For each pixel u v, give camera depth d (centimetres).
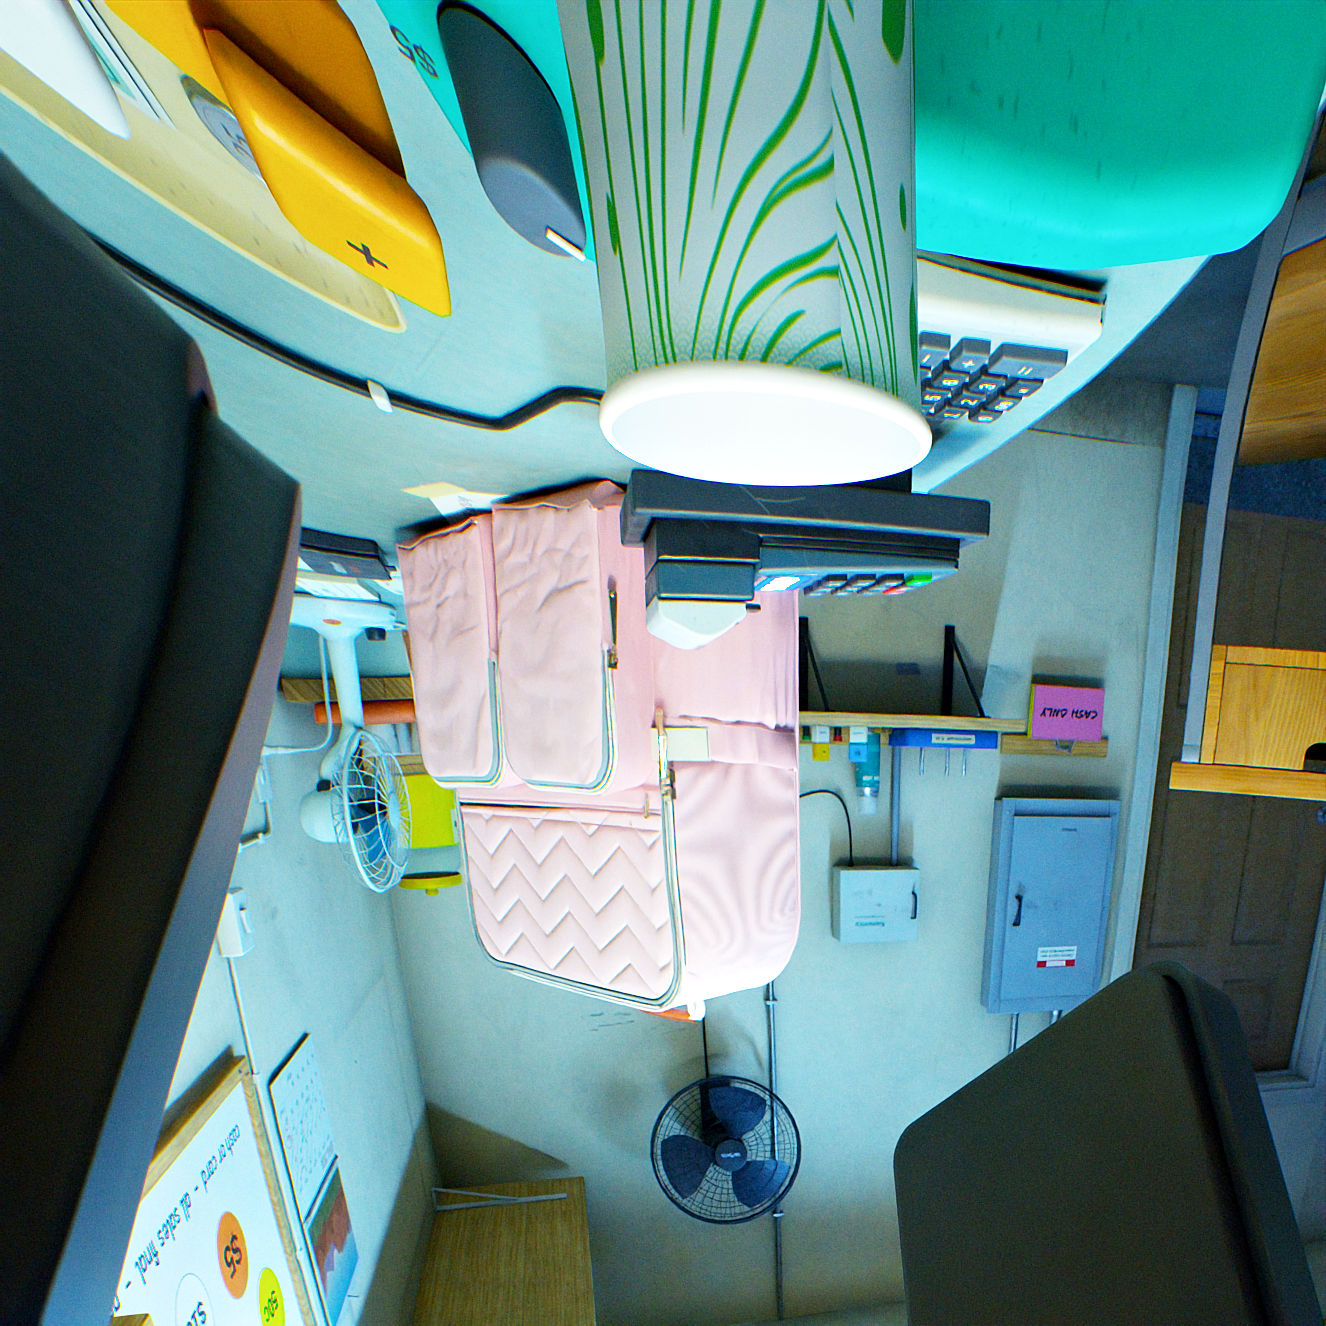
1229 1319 5.7
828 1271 335.4
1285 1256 6.0
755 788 80.2
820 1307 341.0
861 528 52.2
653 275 18.8
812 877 276.1
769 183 18.2
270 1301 122.4
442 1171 280.9
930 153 27.9
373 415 56.9
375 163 16.4
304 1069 150.5
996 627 260.6
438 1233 253.6
